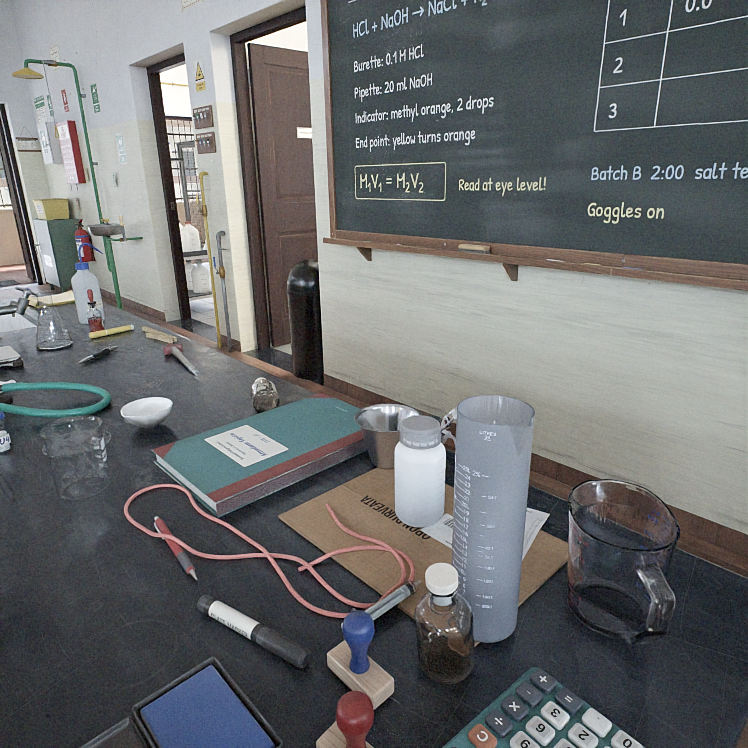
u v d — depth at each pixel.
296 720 0.437
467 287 2.405
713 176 1.624
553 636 0.512
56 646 0.510
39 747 0.419
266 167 3.791
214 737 0.410
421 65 2.290
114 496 0.753
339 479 0.785
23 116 6.457
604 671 0.475
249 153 3.715
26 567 0.616
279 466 0.779
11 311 1.533
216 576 0.597
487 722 0.413
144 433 0.940
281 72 3.709
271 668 0.483
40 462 0.848
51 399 1.095
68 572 0.607
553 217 2.022
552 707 0.423
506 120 2.068
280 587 0.579
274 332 4.153
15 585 0.589
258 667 0.485
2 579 0.598
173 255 4.898
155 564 0.617
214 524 0.687
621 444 2.052
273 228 3.939
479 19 2.051
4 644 0.514
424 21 2.229
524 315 2.227
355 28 2.507
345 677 0.459
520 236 2.141
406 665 0.484
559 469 2.276
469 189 2.262
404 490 0.647
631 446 2.025
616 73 1.751
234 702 0.437
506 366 2.352
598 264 1.891
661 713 0.437
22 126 6.472
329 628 0.525
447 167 2.316
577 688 0.459
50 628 0.531
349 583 0.583
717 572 0.590
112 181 5.174
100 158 5.260
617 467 2.086
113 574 0.603
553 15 1.851
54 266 6.152
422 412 2.801
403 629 0.523
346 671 0.456
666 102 1.668
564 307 2.090
